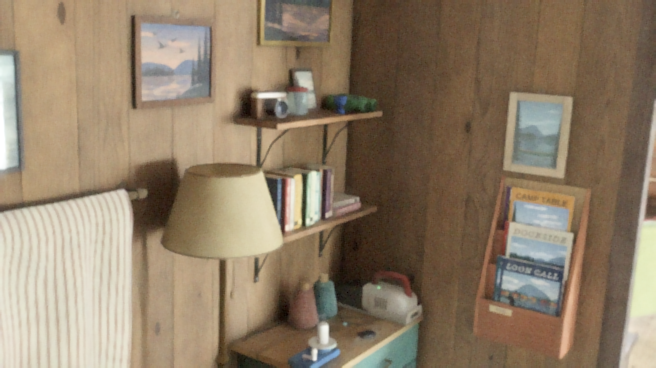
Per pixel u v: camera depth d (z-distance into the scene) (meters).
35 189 1.671
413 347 2.659
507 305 2.335
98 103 1.782
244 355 2.385
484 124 2.435
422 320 2.689
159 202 2.002
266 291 2.480
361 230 2.786
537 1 2.274
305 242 2.634
